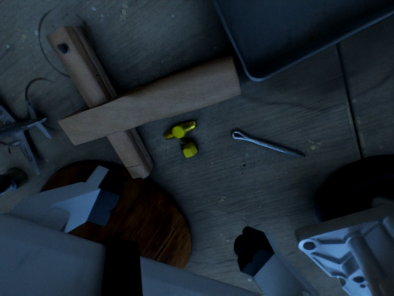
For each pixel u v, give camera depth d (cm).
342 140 20.5
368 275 15.4
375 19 13.7
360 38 16.7
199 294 5.3
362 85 18.1
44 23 21.1
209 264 32.8
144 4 18.6
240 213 27.0
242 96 20.4
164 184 27.4
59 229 5.8
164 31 19.2
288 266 9.8
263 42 17.7
